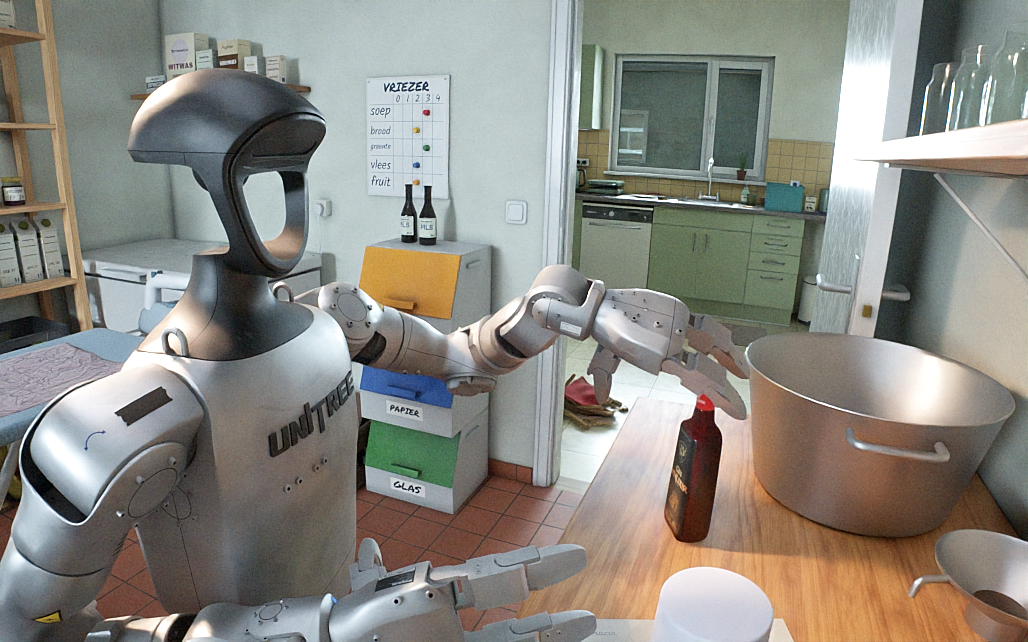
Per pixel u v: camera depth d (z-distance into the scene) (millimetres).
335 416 490
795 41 4598
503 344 637
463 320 2027
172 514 404
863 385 819
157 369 373
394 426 2214
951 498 594
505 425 2359
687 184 5223
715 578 425
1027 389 651
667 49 4991
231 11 2353
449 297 1945
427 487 2160
